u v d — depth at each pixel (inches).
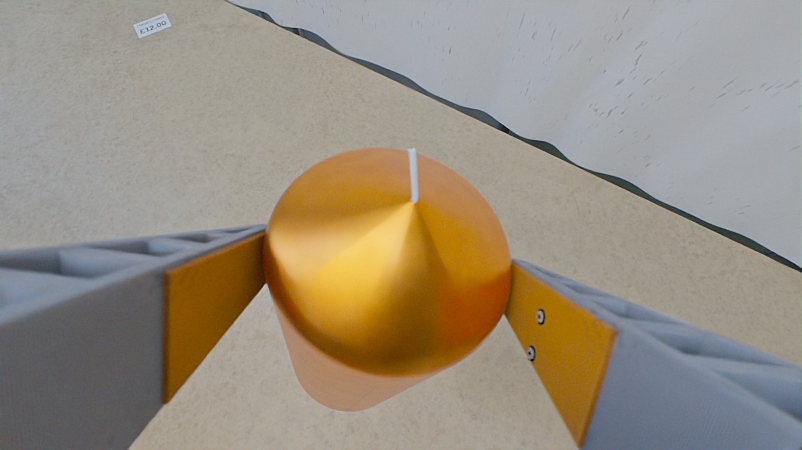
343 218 3.18
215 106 20.56
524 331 3.39
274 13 22.19
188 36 22.45
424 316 3.04
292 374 15.54
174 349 2.16
